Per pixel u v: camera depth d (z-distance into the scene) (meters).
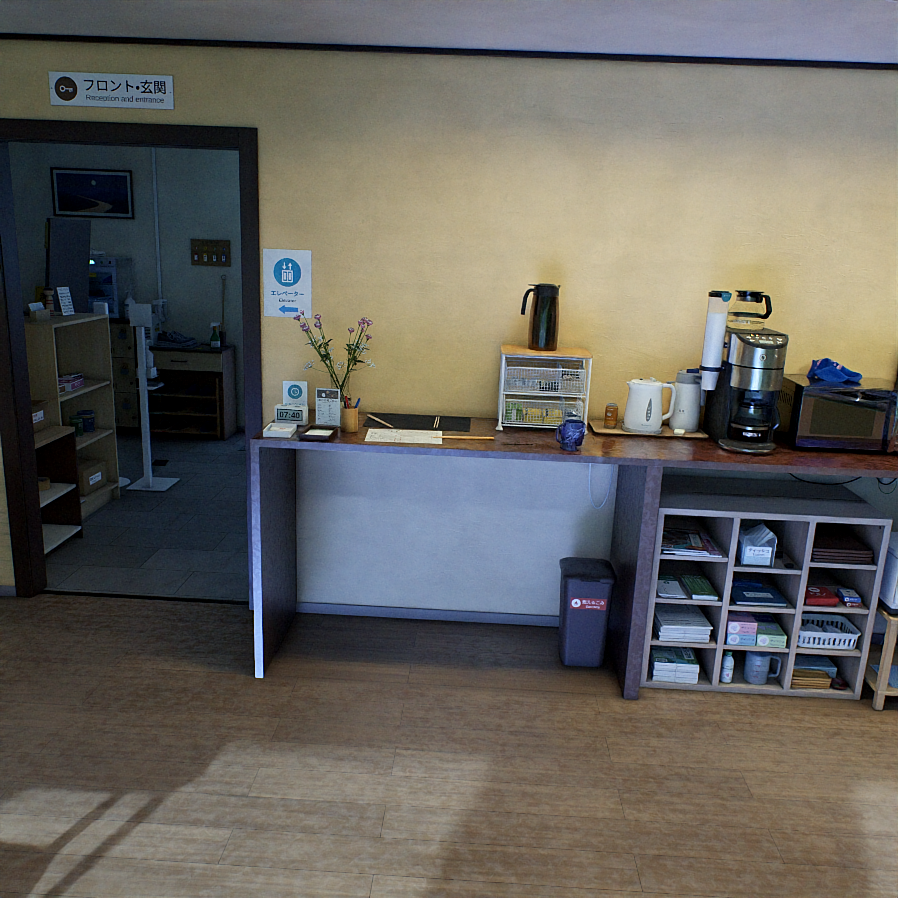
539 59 3.315
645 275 3.507
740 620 3.347
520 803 2.671
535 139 3.391
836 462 3.124
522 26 2.924
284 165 3.458
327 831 2.510
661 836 2.547
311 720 3.080
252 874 2.329
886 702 3.369
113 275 6.824
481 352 3.617
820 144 3.350
